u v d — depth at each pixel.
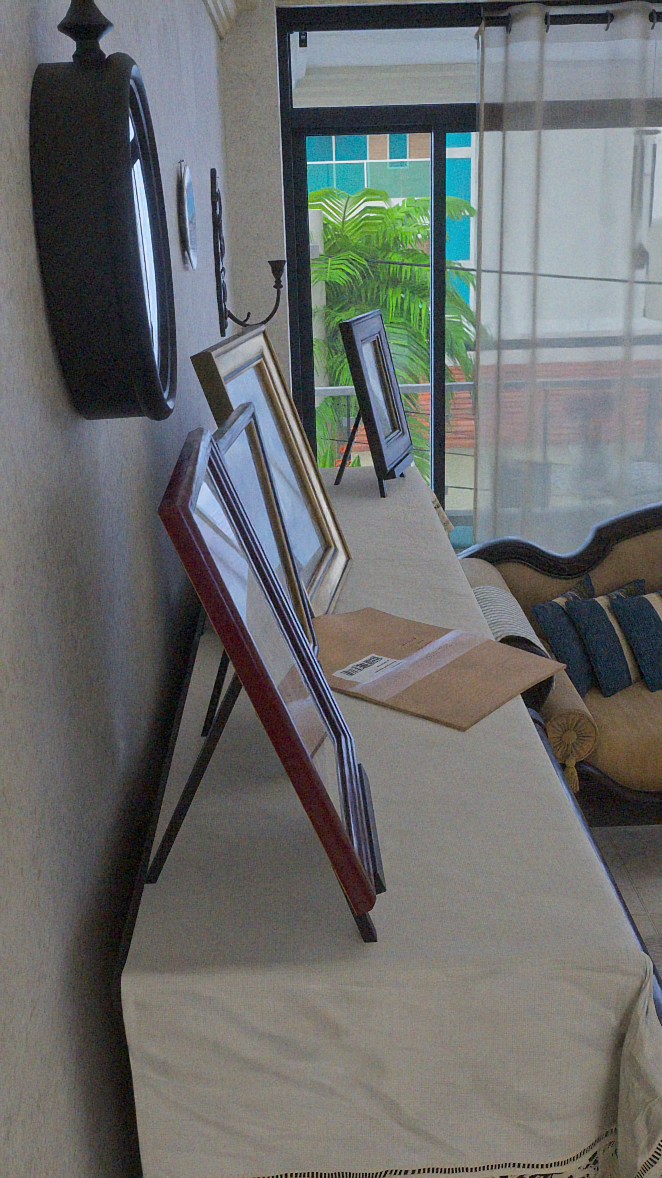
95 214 0.763
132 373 0.821
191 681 1.223
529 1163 0.800
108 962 0.931
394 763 1.029
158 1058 0.762
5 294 0.687
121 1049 0.974
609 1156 0.841
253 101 2.919
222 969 0.751
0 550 0.654
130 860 1.057
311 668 0.922
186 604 1.609
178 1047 0.758
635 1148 0.763
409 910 0.814
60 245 0.767
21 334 0.722
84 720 0.872
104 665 0.963
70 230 0.765
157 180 0.925
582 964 0.752
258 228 3.024
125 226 0.763
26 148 0.755
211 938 0.788
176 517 0.644
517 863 0.868
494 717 1.114
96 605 0.938
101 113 0.763
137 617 1.155
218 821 0.941
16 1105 0.643
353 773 0.889
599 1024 0.770
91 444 0.943
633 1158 0.764
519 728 1.090
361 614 1.375
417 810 0.948
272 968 0.750
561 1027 0.764
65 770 0.800
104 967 0.913
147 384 0.828
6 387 0.681
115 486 1.053
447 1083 0.775
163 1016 0.749
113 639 1.012
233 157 2.963
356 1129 0.790
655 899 3.001
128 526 1.120
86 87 0.774
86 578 0.901
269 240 3.036
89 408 0.856
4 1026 0.625
